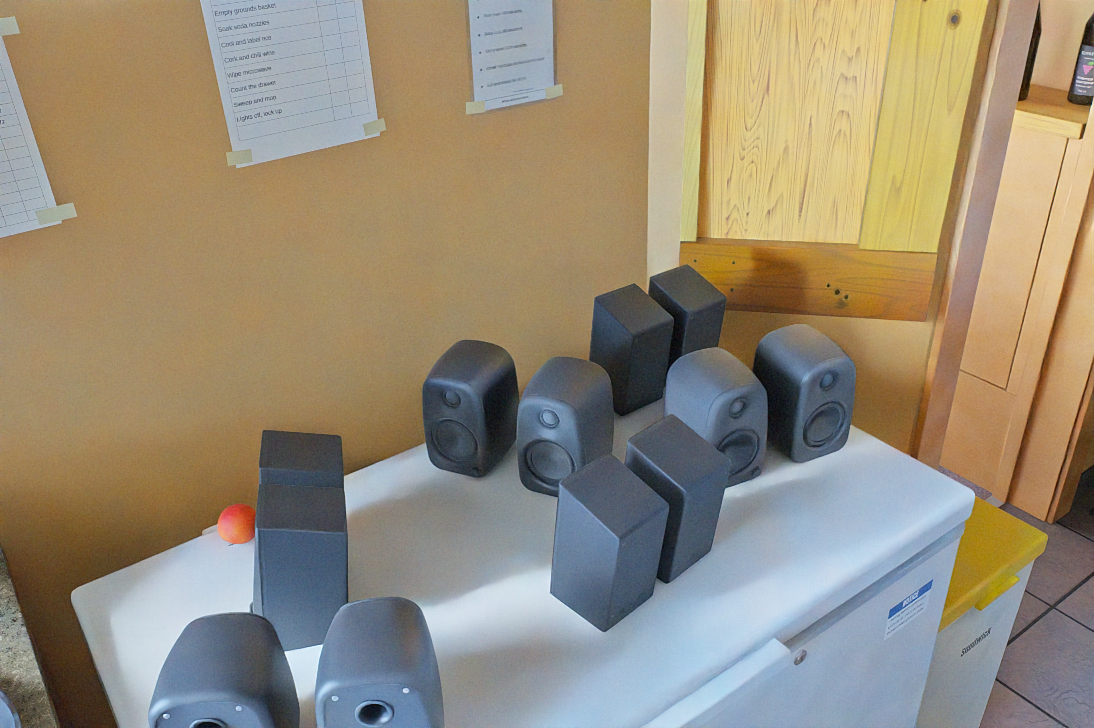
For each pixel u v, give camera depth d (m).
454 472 1.405
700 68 1.564
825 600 1.174
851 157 1.609
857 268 1.675
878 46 1.512
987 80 1.516
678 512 1.112
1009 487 2.581
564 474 1.324
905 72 1.499
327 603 1.093
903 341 1.774
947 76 1.489
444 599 1.184
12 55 1.064
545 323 1.710
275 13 1.213
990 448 2.607
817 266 1.689
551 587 1.171
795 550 1.234
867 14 1.491
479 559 1.245
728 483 1.341
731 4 1.526
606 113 1.600
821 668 1.258
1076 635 2.194
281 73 1.249
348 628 0.913
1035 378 2.407
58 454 1.278
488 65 1.427
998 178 1.640
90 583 1.238
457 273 1.550
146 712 1.051
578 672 1.075
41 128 1.110
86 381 1.261
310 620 1.100
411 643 0.898
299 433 1.199
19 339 1.190
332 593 1.087
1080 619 2.236
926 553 1.309
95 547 1.365
